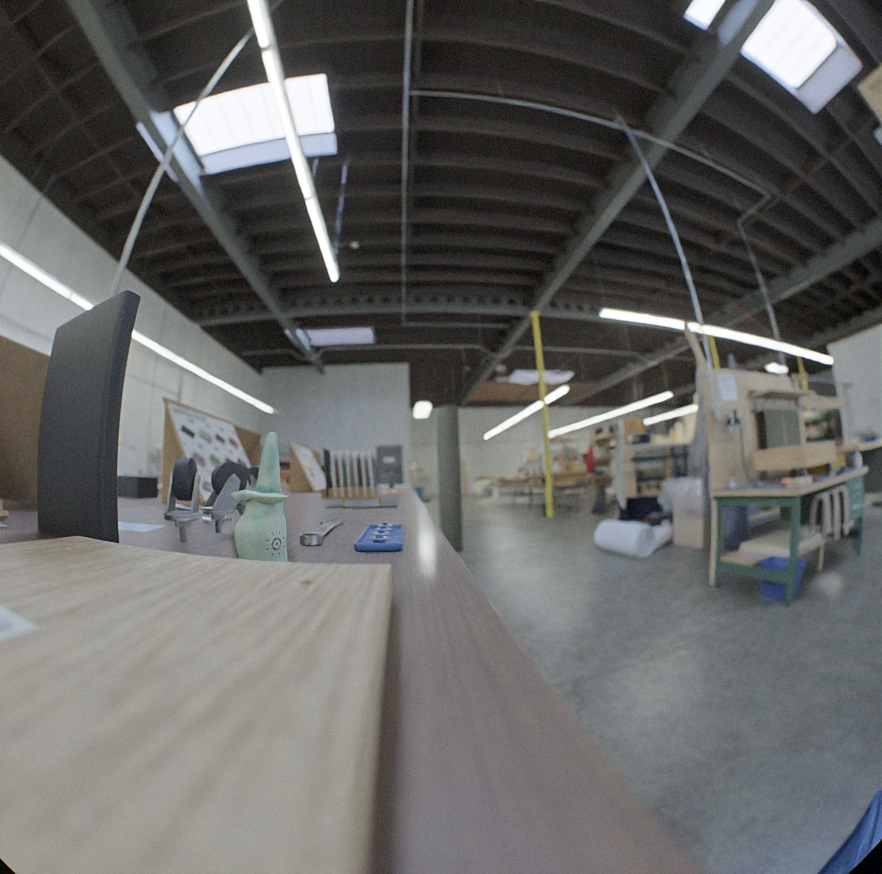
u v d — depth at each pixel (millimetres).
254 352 10211
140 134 2369
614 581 2529
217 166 3414
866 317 5373
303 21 1821
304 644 99
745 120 2290
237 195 4240
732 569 1770
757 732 547
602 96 2735
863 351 3539
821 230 3534
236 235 4839
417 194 4464
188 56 1790
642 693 1022
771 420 2059
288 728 55
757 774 387
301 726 57
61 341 272
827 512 1257
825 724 381
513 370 13807
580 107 2777
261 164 3702
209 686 65
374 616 128
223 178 3639
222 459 1025
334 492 1331
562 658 1461
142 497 917
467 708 92
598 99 2793
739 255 4939
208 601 126
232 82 2311
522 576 3017
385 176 4346
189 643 86
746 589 1687
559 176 3988
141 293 5182
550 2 1542
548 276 6840
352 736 56
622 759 694
